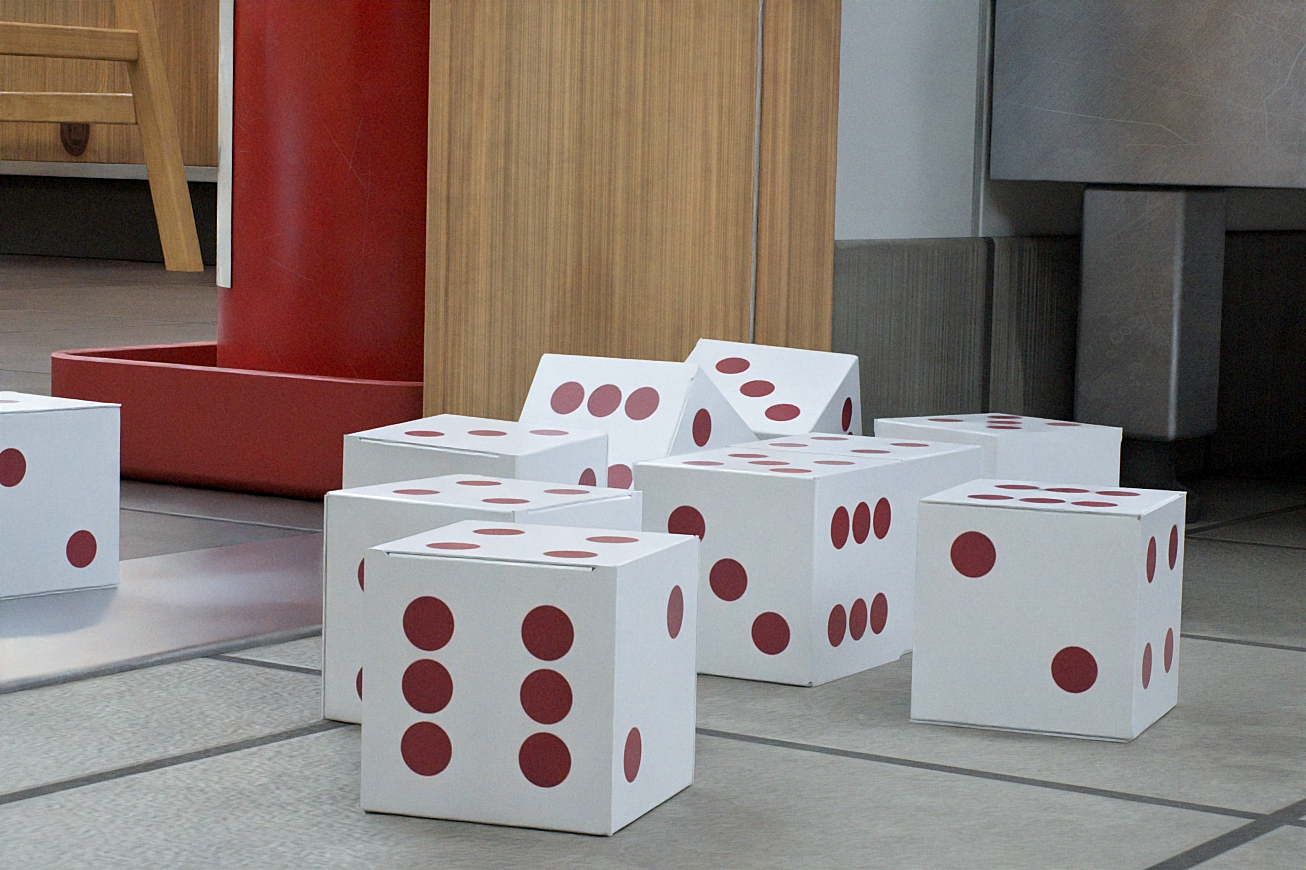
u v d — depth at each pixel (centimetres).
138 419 110.2
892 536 74.9
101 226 310.7
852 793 59.8
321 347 109.9
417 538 58.1
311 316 109.9
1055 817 58.1
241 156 111.5
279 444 106.4
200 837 54.6
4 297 233.9
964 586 66.7
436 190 100.4
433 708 56.3
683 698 59.2
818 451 77.1
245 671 71.8
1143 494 69.0
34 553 80.5
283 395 106.2
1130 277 104.9
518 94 98.0
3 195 318.4
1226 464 124.9
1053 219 111.0
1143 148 102.2
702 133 94.1
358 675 65.4
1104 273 105.5
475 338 99.7
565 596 55.3
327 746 63.1
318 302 109.8
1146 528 65.8
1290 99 99.1
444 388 100.8
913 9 100.9
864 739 65.4
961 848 55.3
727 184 93.7
